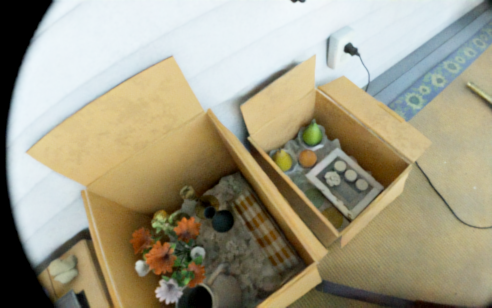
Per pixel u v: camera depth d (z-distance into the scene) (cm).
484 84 100.2
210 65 48.4
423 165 85.5
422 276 68.5
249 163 45.6
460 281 65.8
